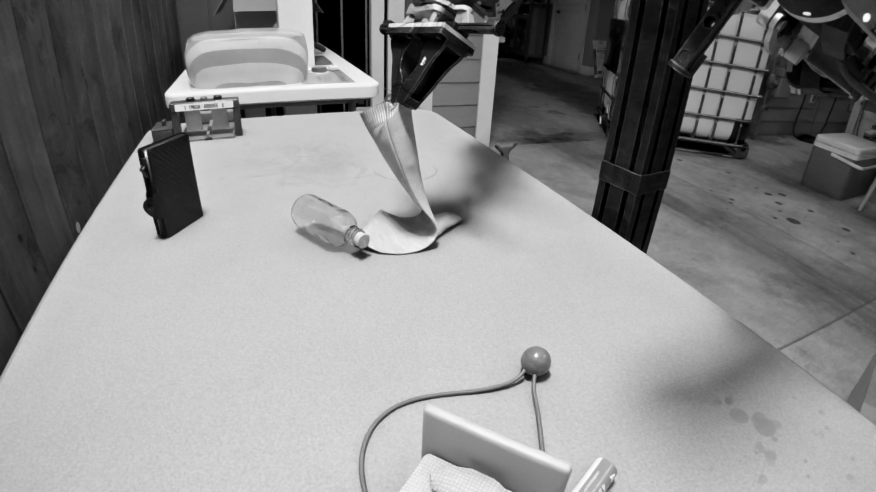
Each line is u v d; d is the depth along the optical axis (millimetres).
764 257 2071
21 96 619
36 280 622
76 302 358
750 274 1921
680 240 2184
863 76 264
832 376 1337
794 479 243
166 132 758
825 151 2923
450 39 399
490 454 206
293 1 1492
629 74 513
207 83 1189
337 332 355
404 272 437
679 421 288
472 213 562
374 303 391
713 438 275
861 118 4634
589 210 2441
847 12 201
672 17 442
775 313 1659
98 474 224
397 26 436
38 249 649
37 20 675
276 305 380
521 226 538
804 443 267
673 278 451
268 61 1213
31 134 649
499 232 521
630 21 487
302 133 835
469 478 201
